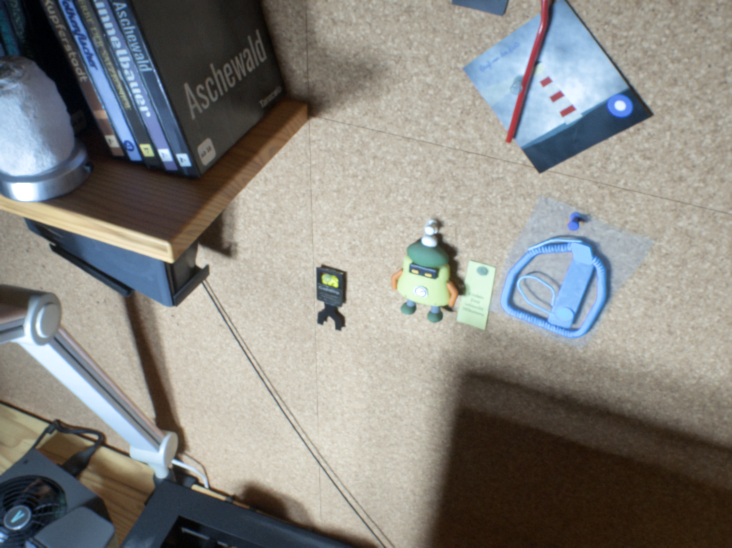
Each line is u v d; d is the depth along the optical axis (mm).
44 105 441
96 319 915
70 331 961
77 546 847
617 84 466
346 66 540
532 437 726
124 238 448
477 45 489
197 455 1045
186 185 481
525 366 666
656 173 497
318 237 665
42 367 1064
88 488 974
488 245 594
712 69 439
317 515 1017
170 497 468
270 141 529
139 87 450
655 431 653
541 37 459
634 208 520
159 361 919
